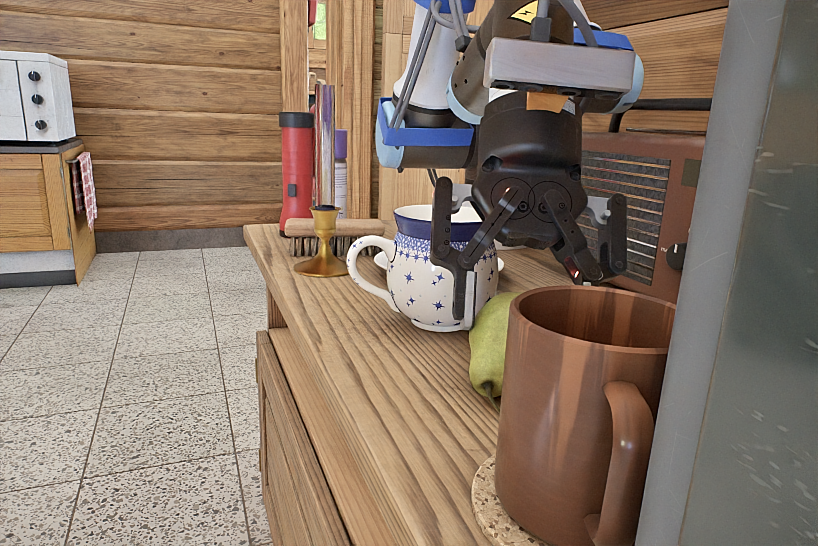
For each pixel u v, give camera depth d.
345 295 0.573
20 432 1.301
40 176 2.173
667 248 0.549
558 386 0.217
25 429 1.313
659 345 0.263
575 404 0.215
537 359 0.223
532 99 0.378
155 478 1.158
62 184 2.204
